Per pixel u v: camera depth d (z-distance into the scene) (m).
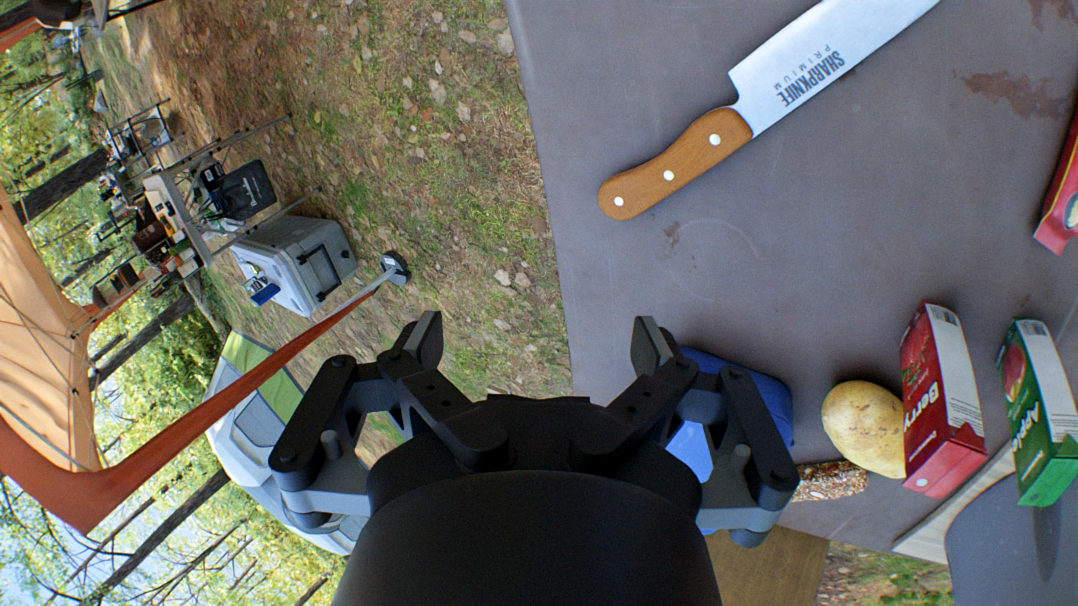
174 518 9.320
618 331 0.371
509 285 1.796
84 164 6.217
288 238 2.336
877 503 0.254
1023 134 0.071
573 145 0.290
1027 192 0.081
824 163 0.181
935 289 0.157
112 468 1.176
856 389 0.209
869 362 0.216
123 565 7.901
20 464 0.860
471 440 0.094
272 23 1.677
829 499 0.298
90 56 5.372
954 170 0.119
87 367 2.370
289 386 6.525
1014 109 0.070
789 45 0.152
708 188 0.243
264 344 6.598
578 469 0.091
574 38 0.237
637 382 0.115
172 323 9.595
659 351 0.141
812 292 0.228
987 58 0.072
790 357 0.265
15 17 3.838
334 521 7.232
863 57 0.126
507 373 2.230
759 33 0.165
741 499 0.083
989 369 0.135
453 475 0.094
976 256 0.126
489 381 2.407
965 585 0.115
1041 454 0.056
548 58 0.258
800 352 0.256
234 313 6.983
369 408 0.144
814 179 0.190
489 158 1.448
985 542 0.114
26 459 0.884
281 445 0.101
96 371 2.136
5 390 1.330
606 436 0.092
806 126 0.177
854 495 0.273
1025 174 0.079
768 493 0.077
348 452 0.110
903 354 0.177
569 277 0.372
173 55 2.628
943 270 0.148
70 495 1.022
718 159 0.214
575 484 0.059
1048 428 0.056
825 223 0.199
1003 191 0.096
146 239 1.923
